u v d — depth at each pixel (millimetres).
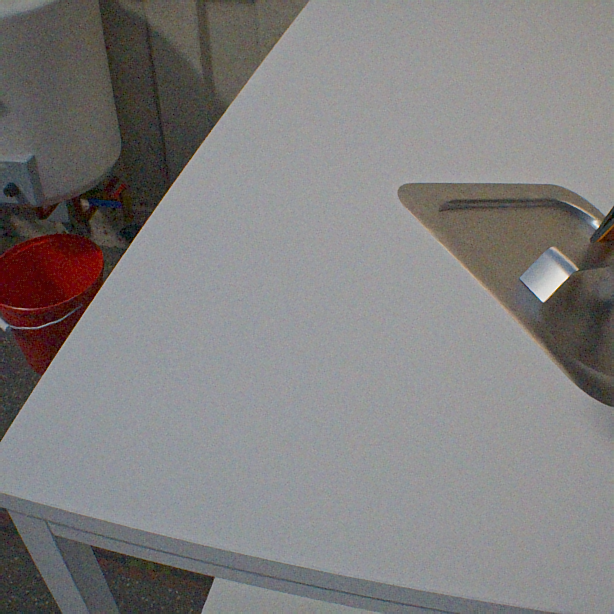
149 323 758
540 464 625
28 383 1967
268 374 706
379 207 887
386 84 1111
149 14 1851
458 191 436
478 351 720
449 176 931
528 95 1085
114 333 749
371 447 644
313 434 655
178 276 808
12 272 1961
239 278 803
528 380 692
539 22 1289
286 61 1175
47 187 1779
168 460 638
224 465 634
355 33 1250
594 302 413
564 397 676
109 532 609
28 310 1776
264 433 657
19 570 1573
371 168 946
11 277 1961
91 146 1796
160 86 1979
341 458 637
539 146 981
